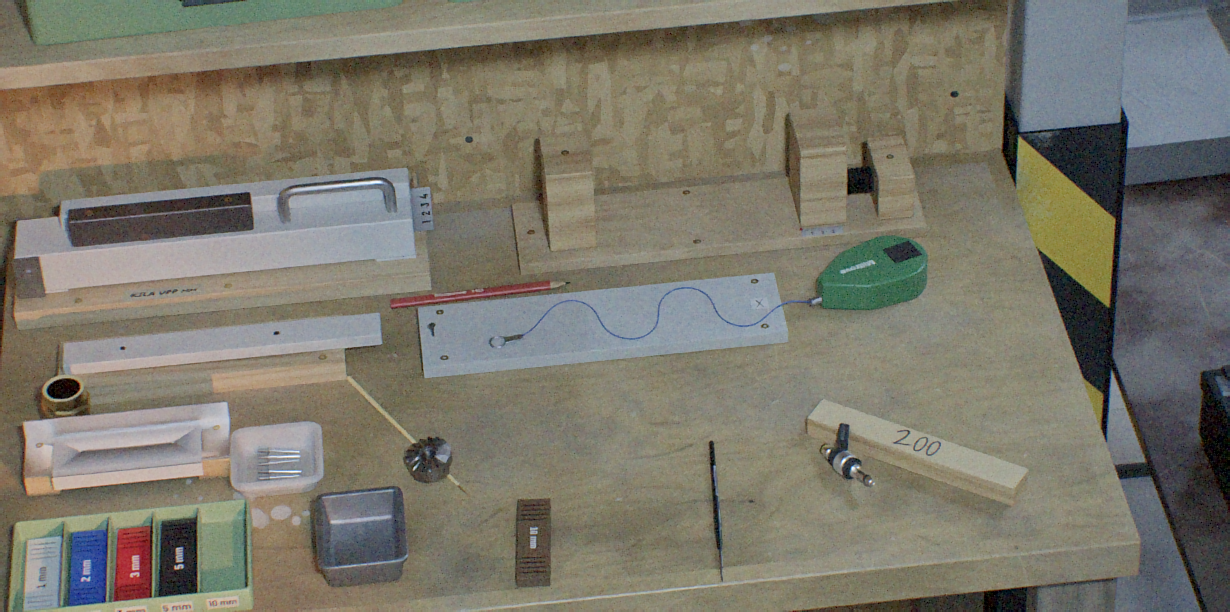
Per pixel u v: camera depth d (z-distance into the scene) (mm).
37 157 3006
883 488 2724
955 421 2791
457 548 2687
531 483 2749
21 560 2692
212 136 3013
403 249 2973
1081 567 2668
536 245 3003
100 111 2983
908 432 2749
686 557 2665
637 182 3097
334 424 2824
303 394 2860
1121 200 3127
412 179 3067
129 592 2646
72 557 2683
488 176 3074
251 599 2630
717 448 2776
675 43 3004
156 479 2755
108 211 2932
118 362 2858
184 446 2768
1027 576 2668
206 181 3043
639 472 2755
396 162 3053
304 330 2880
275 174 3046
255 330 2883
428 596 2641
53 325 2952
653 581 2644
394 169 2987
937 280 2953
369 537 2698
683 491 2732
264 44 2605
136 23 2614
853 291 2908
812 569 2647
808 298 2940
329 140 3029
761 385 2842
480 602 2632
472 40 2623
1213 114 3599
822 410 2778
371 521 2714
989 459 2717
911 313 2916
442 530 2706
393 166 3055
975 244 2995
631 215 3035
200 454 2759
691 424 2803
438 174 3066
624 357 2879
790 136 3015
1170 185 3499
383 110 3015
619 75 3019
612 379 2858
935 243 2999
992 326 2895
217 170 3036
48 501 2758
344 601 2640
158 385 2855
